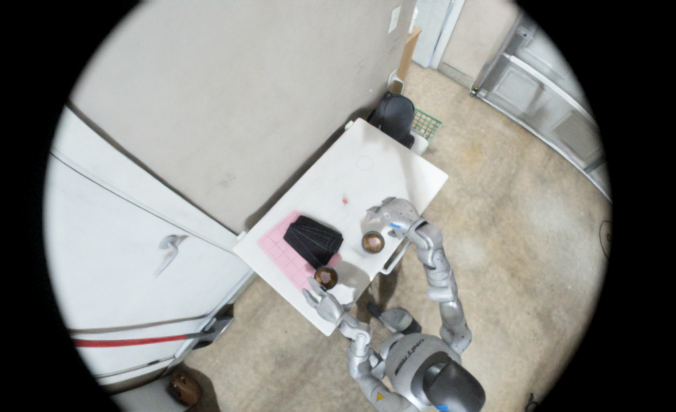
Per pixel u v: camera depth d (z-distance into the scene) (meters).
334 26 0.789
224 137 0.734
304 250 0.997
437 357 0.654
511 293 1.766
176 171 0.664
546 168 2.119
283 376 1.614
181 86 0.518
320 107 1.074
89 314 0.672
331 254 0.994
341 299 0.958
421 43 2.323
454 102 2.366
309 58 0.804
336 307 0.786
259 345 1.681
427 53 2.358
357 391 1.578
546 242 1.889
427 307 1.751
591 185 2.062
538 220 1.953
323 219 1.066
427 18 2.080
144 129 0.510
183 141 0.621
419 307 1.753
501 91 2.203
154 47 0.415
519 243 1.892
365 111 1.538
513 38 1.720
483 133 2.242
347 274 0.989
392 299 1.774
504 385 1.550
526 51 1.751
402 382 0.657
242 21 0.527
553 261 1.835
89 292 0.630
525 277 1.801
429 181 1.119
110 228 0.585
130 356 1.039
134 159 0.534
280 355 1.660
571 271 1.801
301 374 1.618
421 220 0.565
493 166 2.124
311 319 0.935
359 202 1.090
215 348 1.673
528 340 1.646
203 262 1.102
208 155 0.727
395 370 0.710
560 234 1.908
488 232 1.927
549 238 1.899
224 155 0.784
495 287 1.784
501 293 1.768
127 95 0.432
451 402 0.463
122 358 0.986
